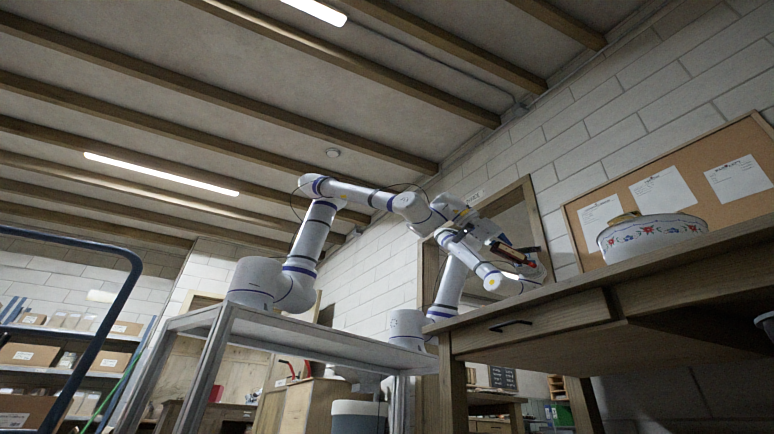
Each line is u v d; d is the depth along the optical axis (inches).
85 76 112.47
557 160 91.44
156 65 108.14
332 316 164.75
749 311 44.05
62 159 146.49
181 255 218.49
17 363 152.22
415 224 61.21
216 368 43.62
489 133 120.80
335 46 100.24
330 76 109.21
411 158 135.40
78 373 39.27
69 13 96.26
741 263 30.79
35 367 151.37
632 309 36.21
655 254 34.24
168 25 97.67
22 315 160.92
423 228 61.83
